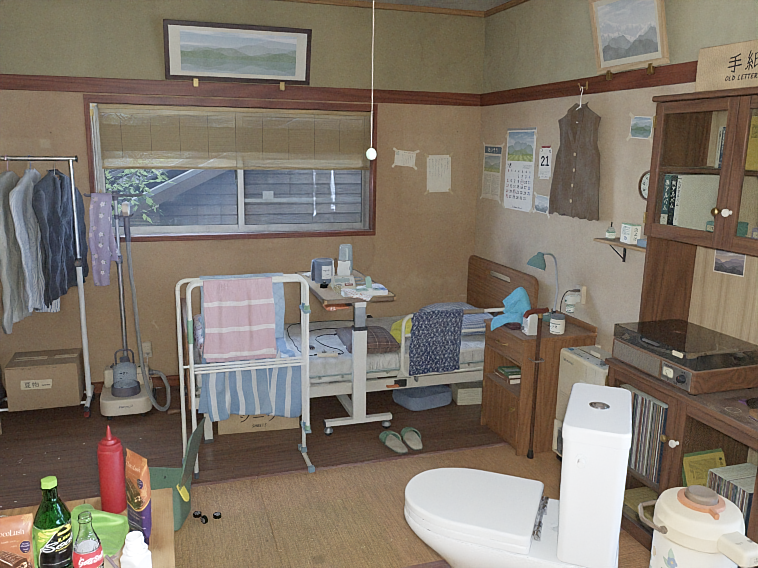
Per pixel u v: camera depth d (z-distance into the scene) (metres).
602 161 3.288
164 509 1.522
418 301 4.649
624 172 3.135
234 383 3.390
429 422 3.732
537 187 3.871
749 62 2.114
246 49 3.894
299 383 3.493
